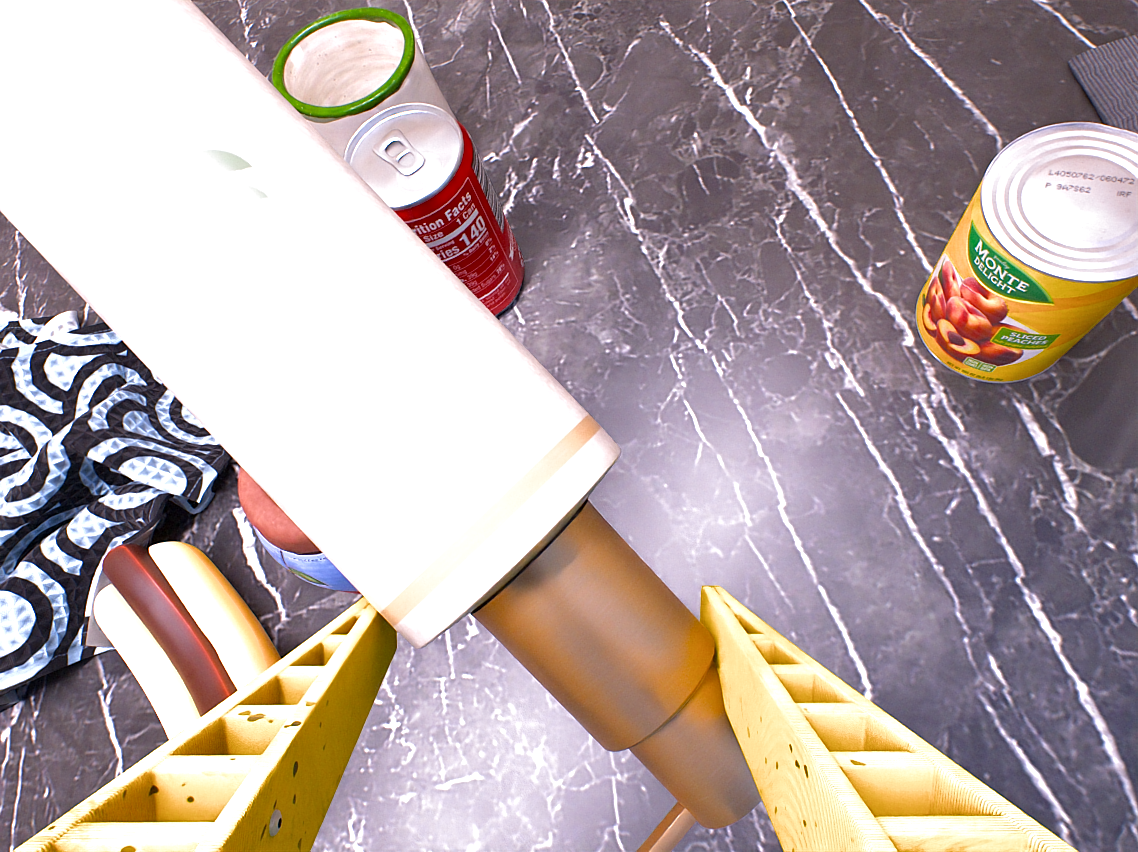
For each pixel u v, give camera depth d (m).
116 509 0.405
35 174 0.117
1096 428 0.353
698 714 0.129
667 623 0.130
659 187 0.447
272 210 0.117
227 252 0.114
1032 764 0.313
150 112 0.116
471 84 0.504
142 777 0.084
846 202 0.419
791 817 0.095
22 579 0.393
